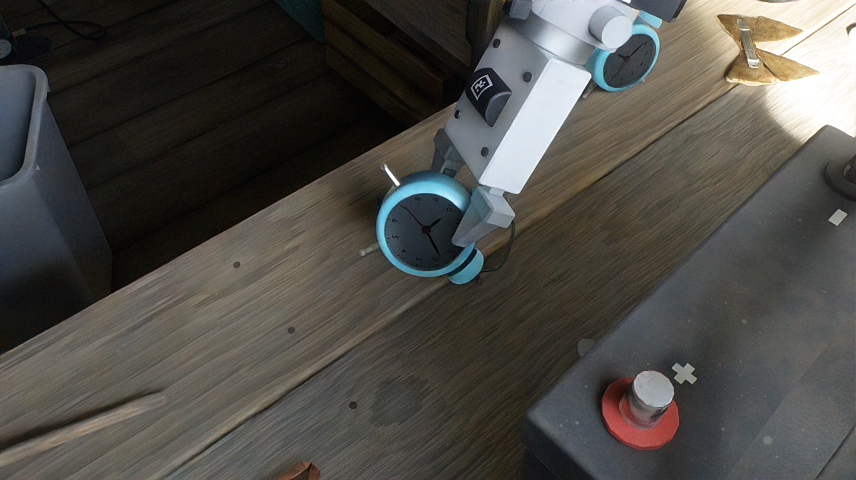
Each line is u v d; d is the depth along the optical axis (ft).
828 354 0.910
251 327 1.844
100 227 5.246
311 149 6.241
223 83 6.719
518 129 1.470
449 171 1.724
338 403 1.727
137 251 5.551
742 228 1.226
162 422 1.687
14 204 3.926
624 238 2.048
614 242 2.039
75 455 1.635
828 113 2.382
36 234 4.150
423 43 5.464
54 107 6.474
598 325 1.875
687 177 2.195
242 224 2.043
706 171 2.211
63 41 7.023
